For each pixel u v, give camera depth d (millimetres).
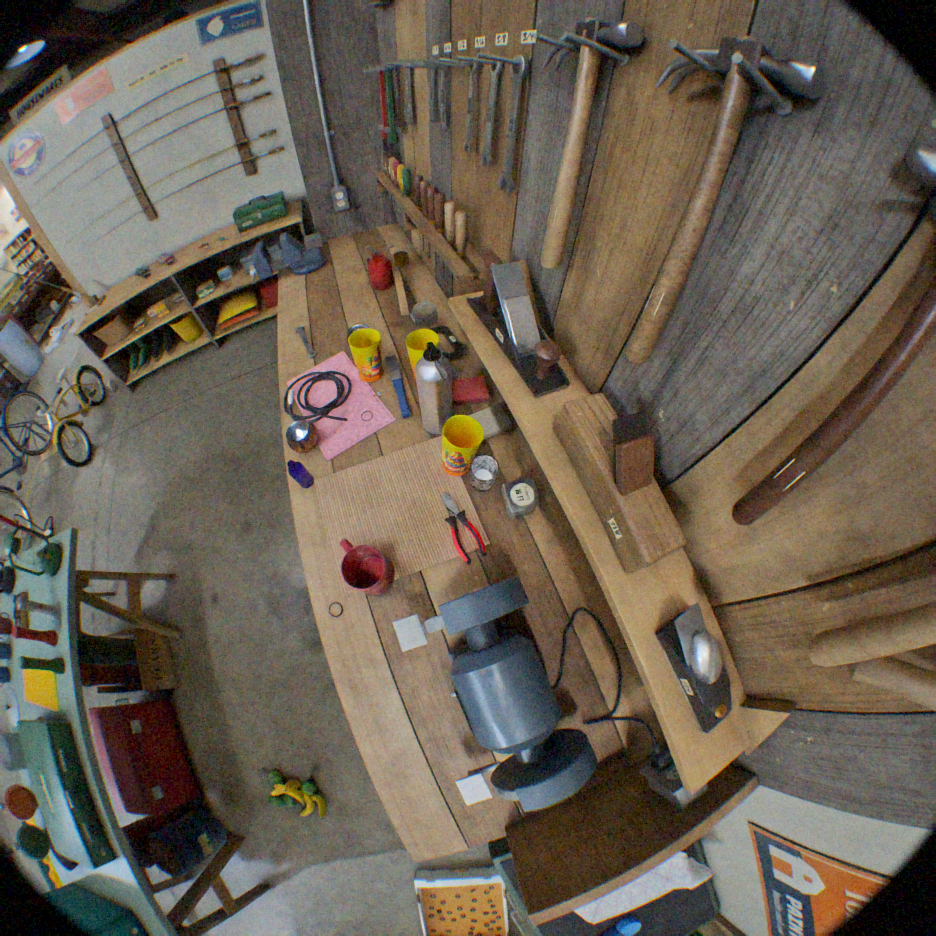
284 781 990
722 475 289
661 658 311
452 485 724
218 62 751
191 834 609
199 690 1152
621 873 191
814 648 137
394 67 553
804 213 116
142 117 780
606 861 225
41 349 2714
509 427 786
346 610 602
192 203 1483
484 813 414
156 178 1181
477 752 478
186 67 674
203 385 2048
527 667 398
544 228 426
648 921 230
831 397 152
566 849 282
